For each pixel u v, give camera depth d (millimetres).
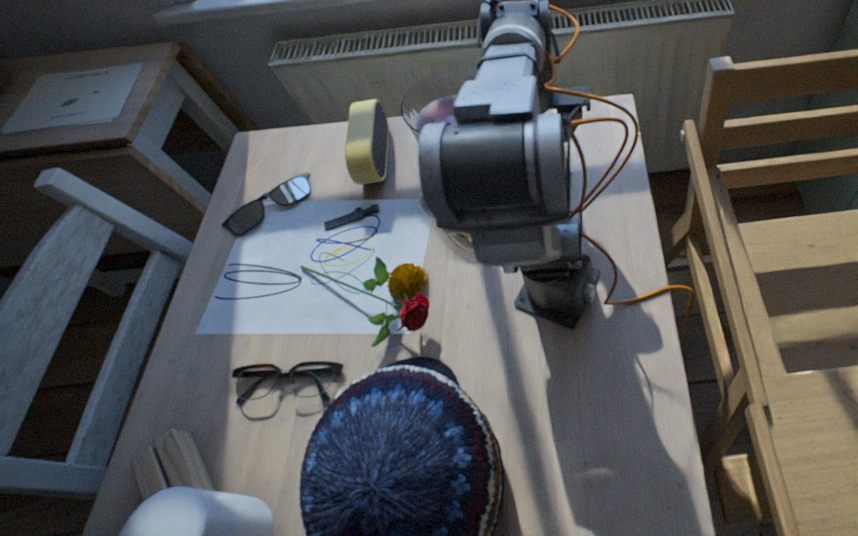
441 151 342
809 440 597
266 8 1083
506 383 665
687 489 588
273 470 624
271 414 661
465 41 1118
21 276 662
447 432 487
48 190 711
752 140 821
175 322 739
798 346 838
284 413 660
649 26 1131
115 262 1670
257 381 682
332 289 753
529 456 616
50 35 1144
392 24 1203
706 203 736
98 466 703
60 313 694
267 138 927
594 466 607
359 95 1211
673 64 1220
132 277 1417
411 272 723
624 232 777
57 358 1499
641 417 633
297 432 647
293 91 1181
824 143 1459
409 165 873
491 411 647
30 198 1045
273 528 591
